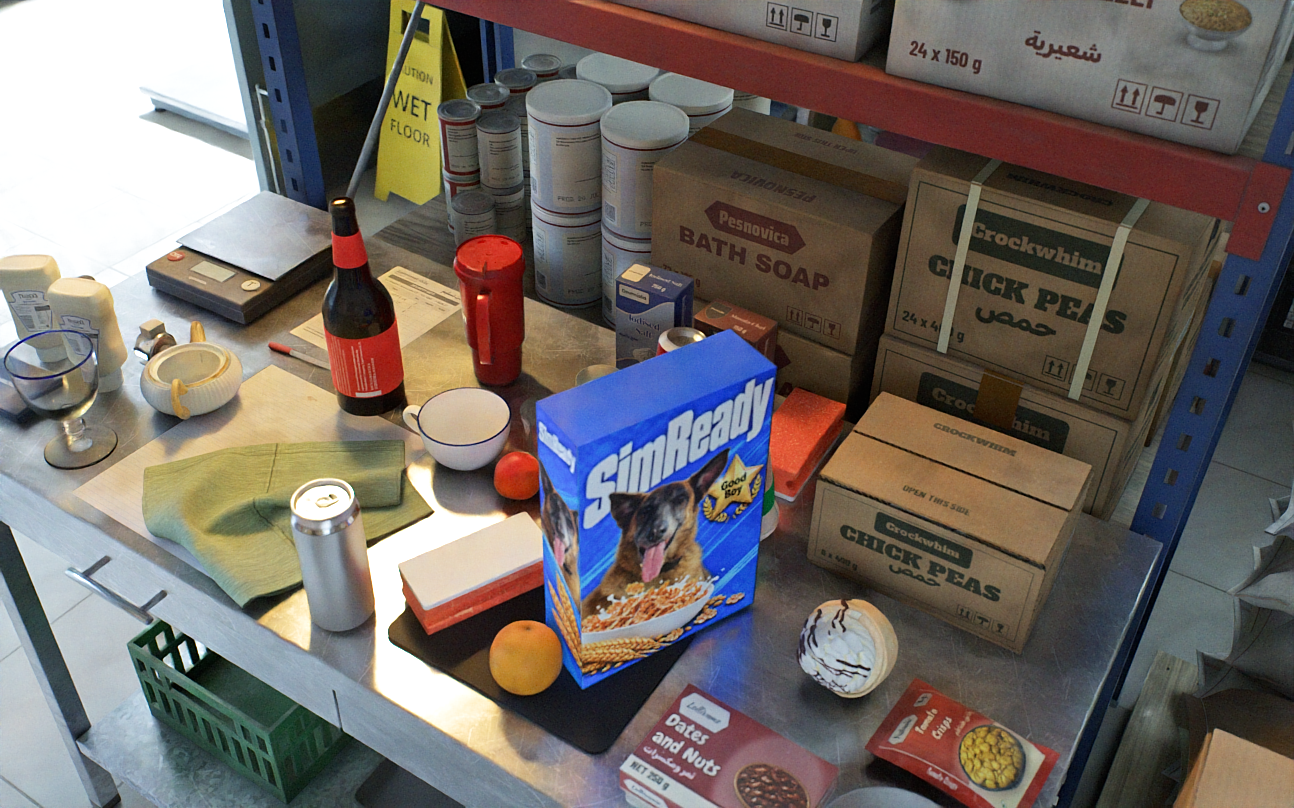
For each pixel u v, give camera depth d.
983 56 1.252
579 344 1.662
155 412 1.535
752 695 1.202
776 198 1.519
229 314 1.686
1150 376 1.346
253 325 1.686
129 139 3.963
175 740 1.929
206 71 4.167
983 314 1.419
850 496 1.261
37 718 2.201
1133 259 1.286
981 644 1.258
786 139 1.646
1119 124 1.216
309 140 1.931
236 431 1.507
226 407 1.544
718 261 1.607
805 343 1.595
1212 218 1.296
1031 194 1.325
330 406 1.548
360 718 1.323
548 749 1.150
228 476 1.427
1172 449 1.347
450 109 2.031
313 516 1.171
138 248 3.446
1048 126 1.237
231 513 1.360
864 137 3.611
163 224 3.551
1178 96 1.172
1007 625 1.237
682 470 1.103
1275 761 1.006
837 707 1.193
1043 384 1.424
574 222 1.865
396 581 1.314
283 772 1.802
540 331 1.685
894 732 1.146
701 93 1.830
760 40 1.391
